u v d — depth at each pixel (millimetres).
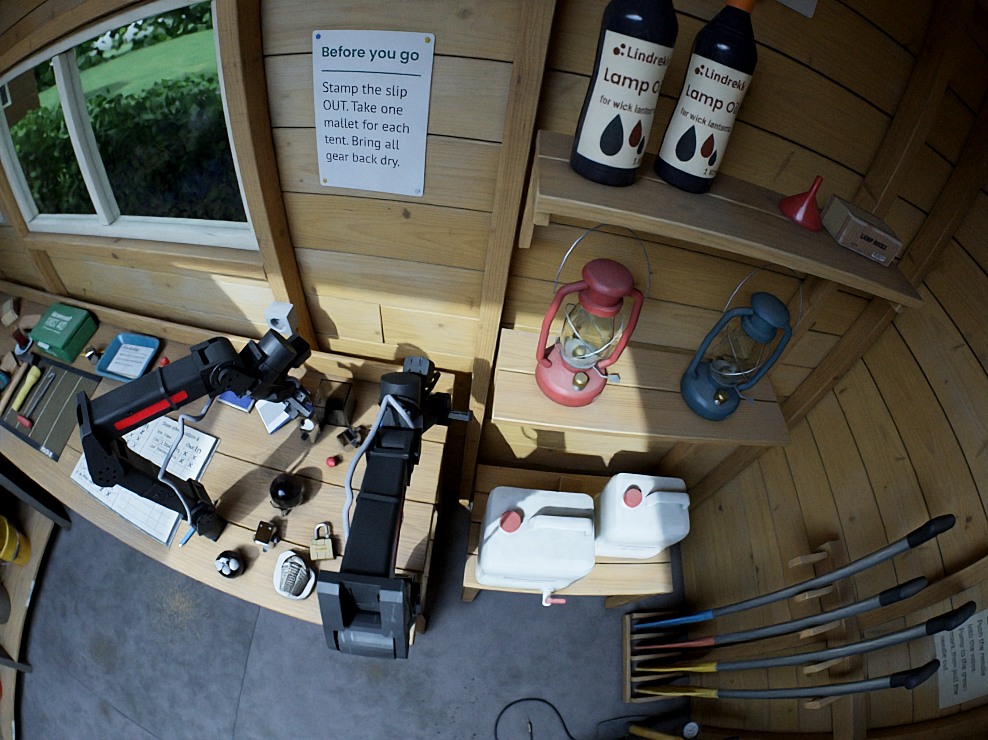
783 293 811
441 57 547
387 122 625
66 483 586
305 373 978
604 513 1036
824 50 441
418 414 609
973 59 316
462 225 769
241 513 698
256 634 1101
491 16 497
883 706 368
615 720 1042
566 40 516
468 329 971
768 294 626
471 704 1077
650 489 1015
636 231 747
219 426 824
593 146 413
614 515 970
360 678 1083
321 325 1003
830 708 513
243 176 627
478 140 650
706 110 398
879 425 734
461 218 758
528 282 857
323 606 310
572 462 1425
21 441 590
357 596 334
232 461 773
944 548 433
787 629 650
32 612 671
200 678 891
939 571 421
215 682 904
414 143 652
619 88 363
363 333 1011
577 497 946
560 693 1134
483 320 846
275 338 573
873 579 601
